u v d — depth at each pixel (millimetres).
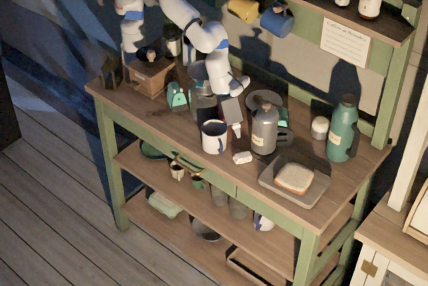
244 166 1932
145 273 2669
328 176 1875
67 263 2701
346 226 2244
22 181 3064
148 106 2142
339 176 1900
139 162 2461
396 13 1678
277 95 2167
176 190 2352
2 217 2889
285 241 2174
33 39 3465
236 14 2006
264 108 1854
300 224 1794
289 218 1858
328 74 2082
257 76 2249
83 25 3010
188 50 2247
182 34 2212
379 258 1750
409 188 1713
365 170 1918
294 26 1973
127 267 2691
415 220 1656
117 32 2823
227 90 1760
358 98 2049
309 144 2005
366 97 2021
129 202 2724
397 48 1713
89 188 3034
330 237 2186
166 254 2746
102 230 2842
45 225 2858
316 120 1998
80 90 3404
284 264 2102
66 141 3281
